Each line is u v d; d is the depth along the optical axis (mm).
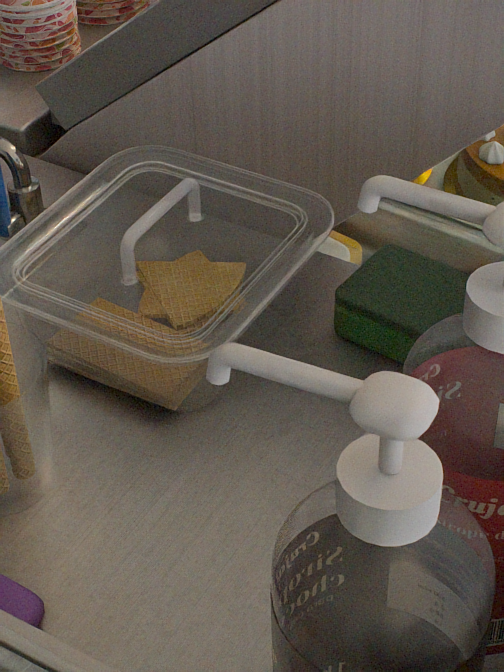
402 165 766
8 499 672
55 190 894
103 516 661
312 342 762
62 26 982
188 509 663
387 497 399
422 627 520
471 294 476
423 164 758
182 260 811
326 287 803
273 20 753
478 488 496
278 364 401
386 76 734
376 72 736
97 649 598
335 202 813
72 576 631
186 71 814
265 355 404
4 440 673
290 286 749
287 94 781
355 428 706
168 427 710
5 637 478
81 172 927
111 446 700
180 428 709
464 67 703
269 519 657
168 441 702
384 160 771
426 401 384
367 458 412
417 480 404
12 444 624
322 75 758
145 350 735
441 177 1203
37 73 993
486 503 500
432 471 407
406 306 736
